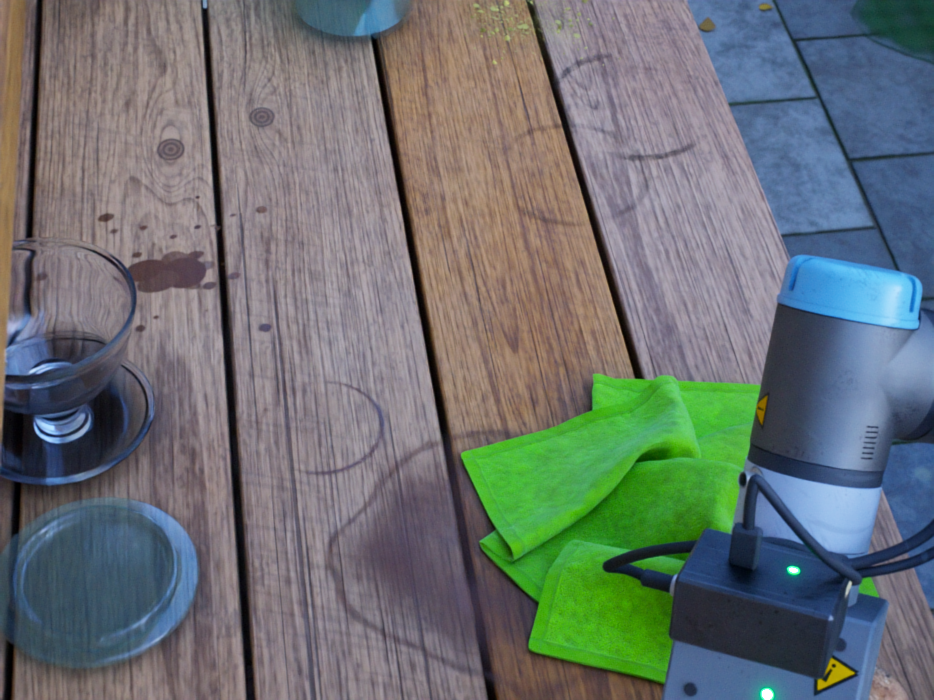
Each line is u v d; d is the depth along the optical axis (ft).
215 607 3.005
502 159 3.865
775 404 2.507
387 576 3.057
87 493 3.176
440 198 3.768
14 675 2.903
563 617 2.976
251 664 3.158
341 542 3.109
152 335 3.460
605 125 3.957
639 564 2.969
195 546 3.096
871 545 3.130
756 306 3.555
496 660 2.942
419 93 4.025
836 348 2.450
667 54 4.150
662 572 2.945
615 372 3.416
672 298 3.566
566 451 3.248
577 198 3.778
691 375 3.415
